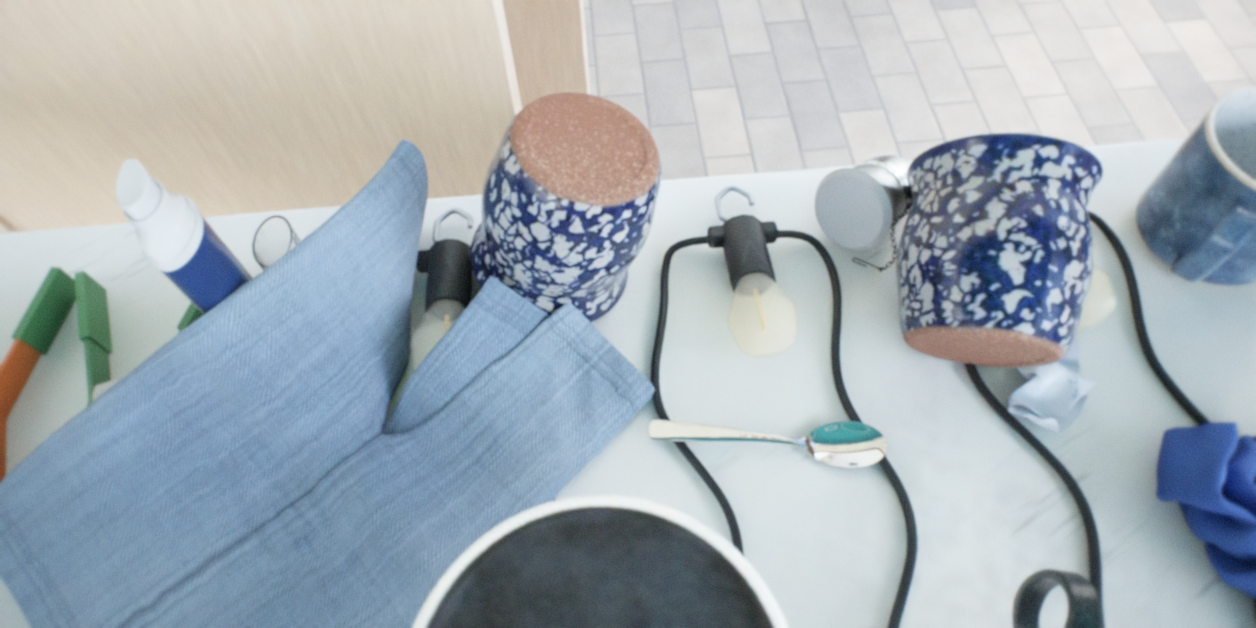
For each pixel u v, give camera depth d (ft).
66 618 1.347
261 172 2.781
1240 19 5.673
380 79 2.310
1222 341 1.602
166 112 2.553
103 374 1.588
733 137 5.185
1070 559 1.383
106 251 1.792
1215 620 1.325
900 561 1.388
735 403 1.556
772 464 1.488
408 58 2.224
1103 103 5.267
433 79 2.285
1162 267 1.700
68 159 2.847
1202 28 5.632
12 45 2.363
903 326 1.479
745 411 1.546
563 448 1.446
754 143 5.153
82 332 1.583
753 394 1.565
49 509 1.376
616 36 5.738
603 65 5.579
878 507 1.440
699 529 0.779
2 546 1.367
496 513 1.400
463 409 1.498
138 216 1.136
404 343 1.591
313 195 2.868
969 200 1.382
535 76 3.790
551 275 1.444
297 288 1.388
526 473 1.426
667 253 1.719
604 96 5.415
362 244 1.476
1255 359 1.579
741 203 1.821
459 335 1.475
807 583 1.372
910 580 1.354
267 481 1.442
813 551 1.401
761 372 1.590
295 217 1.831
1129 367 1.576
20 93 2.554
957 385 1.565
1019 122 5.195
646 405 1.558
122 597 1.362
